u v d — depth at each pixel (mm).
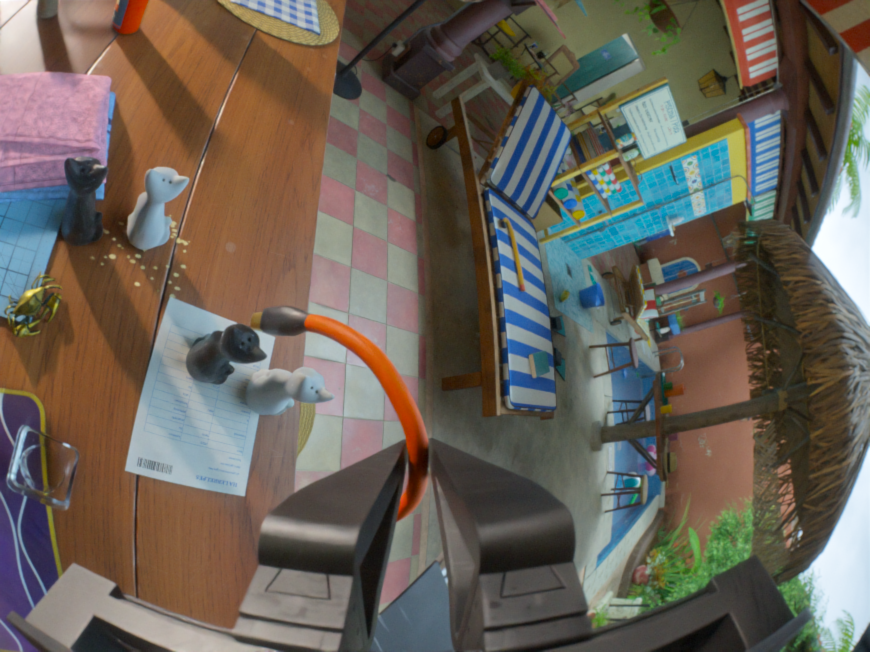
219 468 345
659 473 2121
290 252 466
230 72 475
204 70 447
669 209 2644
